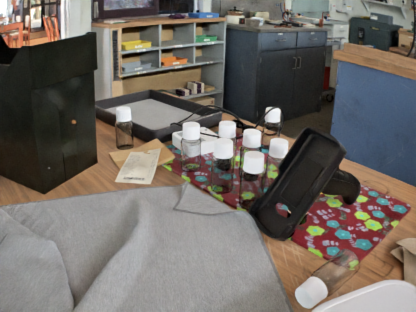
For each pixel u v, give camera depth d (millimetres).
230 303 423
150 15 3140
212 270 479
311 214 599
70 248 504
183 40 3173
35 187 643
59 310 385
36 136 596
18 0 10011
